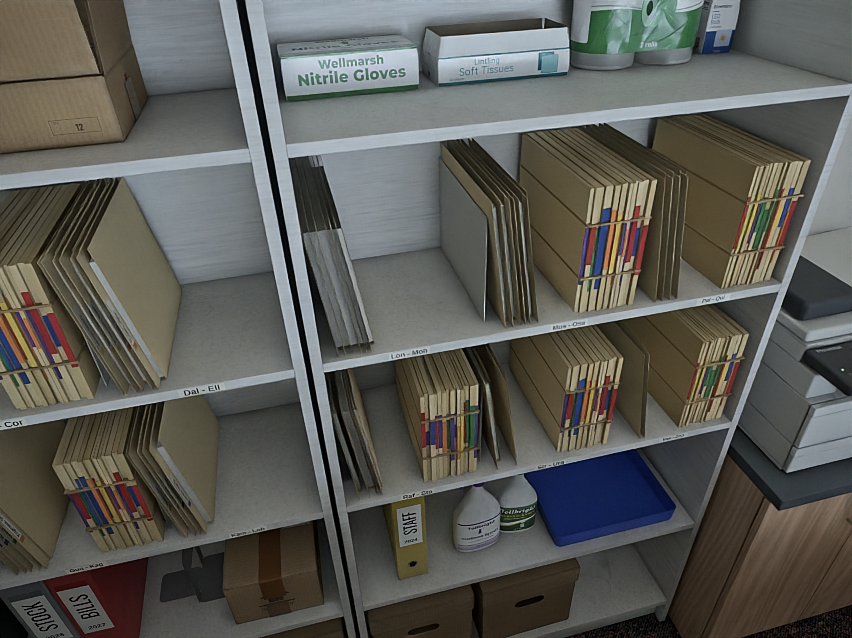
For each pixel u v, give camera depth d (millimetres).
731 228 1056
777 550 1437
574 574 1557
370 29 1014
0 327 817
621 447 1277
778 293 1131
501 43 959
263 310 1098
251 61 837
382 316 1069
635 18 989
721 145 1068
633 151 1058
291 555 1331
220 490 1209
